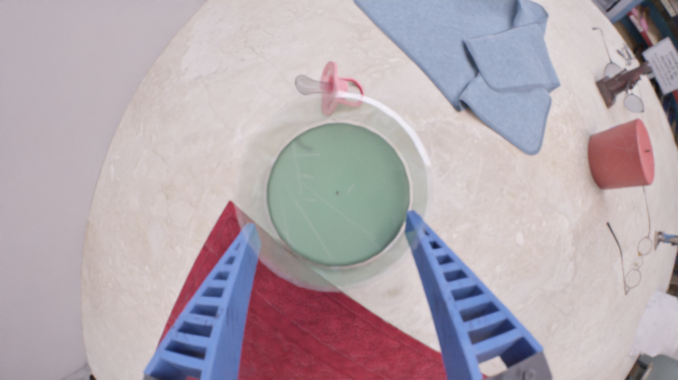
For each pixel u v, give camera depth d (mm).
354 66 192
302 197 134
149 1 137
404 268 184
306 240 131
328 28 196
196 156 201
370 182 131
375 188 131
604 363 141
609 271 158
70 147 145
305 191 134
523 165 178
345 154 133
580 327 160
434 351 174
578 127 172
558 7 173
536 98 174
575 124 172
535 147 176
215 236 192
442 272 80
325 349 181
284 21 200
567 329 163
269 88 197
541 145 175
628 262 152
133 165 209
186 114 204
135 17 137
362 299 185
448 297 70
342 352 180
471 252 180
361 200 132
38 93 61
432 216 183
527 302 172
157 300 201
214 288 80
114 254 209
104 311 211
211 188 198
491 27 182
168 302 199
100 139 194
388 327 178
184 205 200
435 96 186
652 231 141
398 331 178
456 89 184
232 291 79
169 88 208
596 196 167
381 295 184
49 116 92
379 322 179
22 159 65
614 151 121
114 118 203
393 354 177
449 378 59
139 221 205
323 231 132
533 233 175
